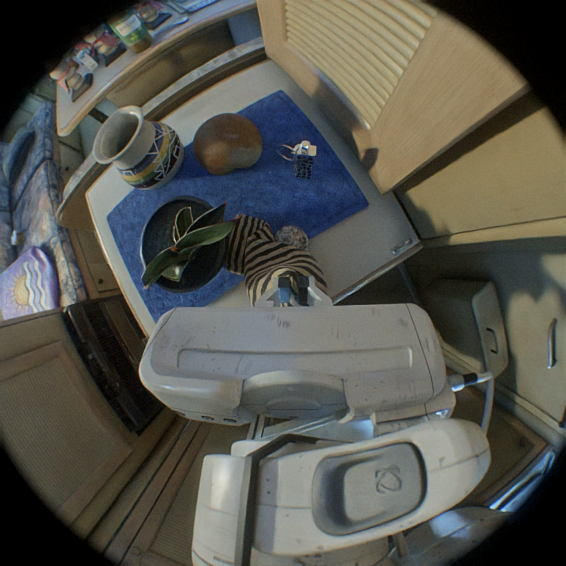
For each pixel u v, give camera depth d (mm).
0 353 291
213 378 105
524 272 341
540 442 297
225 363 122
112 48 311
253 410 125
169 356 122
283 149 278
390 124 159
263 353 127
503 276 427
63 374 504
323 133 276
